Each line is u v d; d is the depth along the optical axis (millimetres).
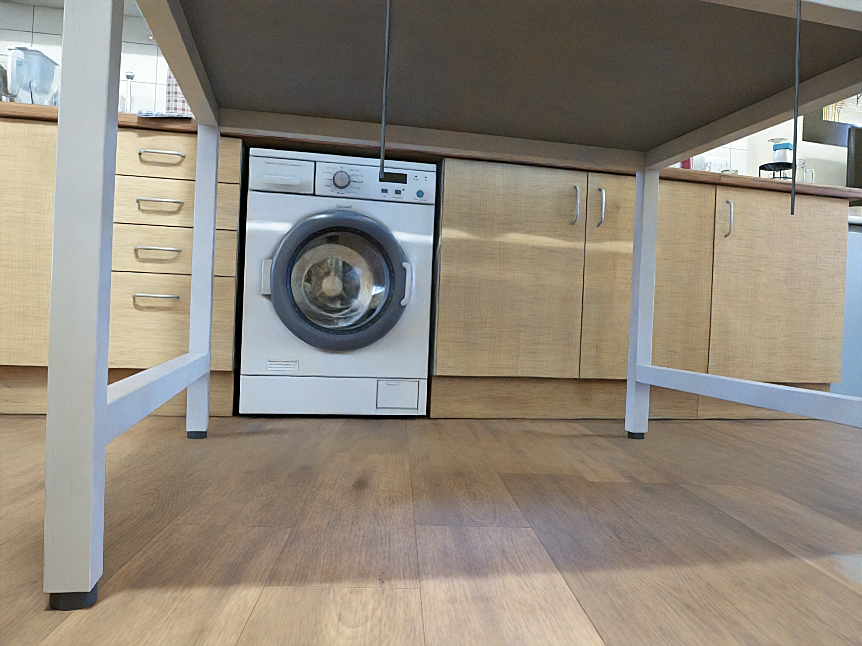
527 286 2164
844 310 2629
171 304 1920
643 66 1272
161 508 1078
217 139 1654
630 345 1952
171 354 1923
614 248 2231
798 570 911
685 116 1565
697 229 2301
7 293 1821
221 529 990
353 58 1298
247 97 1565
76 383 698
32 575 786
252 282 1984
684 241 2290
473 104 1552
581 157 1865
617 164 1889
